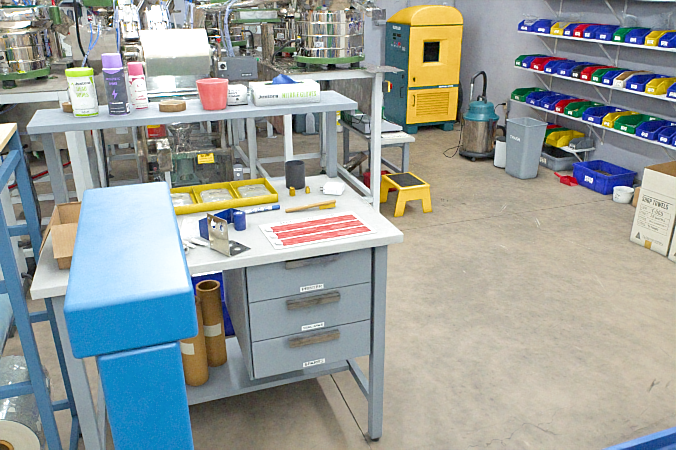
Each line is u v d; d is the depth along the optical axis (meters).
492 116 5.686
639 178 4.946
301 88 2.102
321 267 1.913
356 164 5.343
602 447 2.251
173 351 0.296
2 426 1.795
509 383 2.612
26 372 2.034
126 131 3.915
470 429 2.345
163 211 0.382
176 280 0.293
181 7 6.308
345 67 3.973
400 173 4.727
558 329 3.014
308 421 2.393
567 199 4.806
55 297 1.649
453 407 2.467
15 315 1.626
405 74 6.666
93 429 1.844
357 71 3.895
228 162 3.850
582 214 4.496
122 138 3.949
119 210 0.384
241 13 3.982
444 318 3.119
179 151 3.753
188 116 1.951
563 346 2.874
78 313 0.272
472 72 7.156
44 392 1.739
